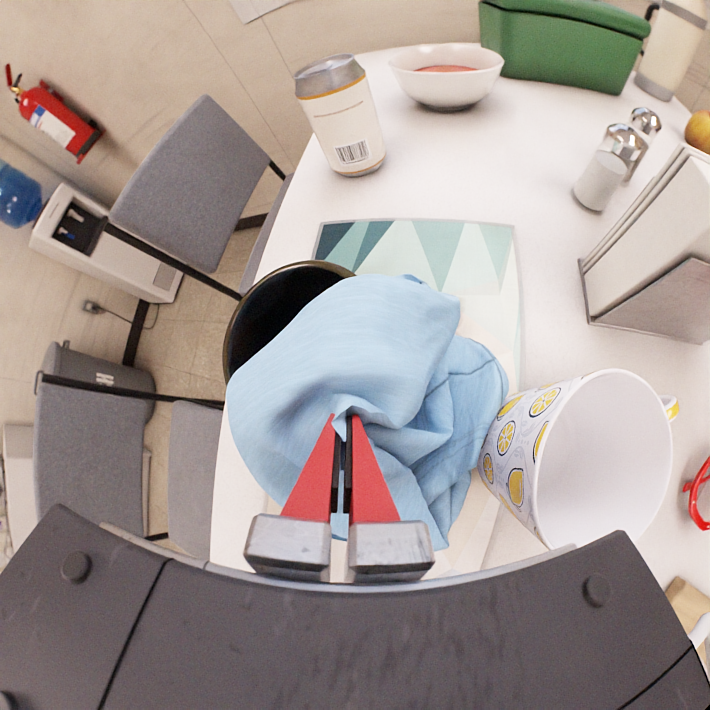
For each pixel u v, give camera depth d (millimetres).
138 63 331
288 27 322
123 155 709
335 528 120
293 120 644
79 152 494
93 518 347
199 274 528
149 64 348
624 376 65
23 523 421
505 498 91
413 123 238
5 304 595
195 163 421
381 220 210
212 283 565
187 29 276
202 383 1192
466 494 135
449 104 205
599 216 147
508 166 187
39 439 277
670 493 81
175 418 585
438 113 232
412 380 95
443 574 130
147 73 377
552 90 189
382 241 204
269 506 181
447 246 186
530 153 182
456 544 134
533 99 195
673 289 66
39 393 291
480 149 201
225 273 1324
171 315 1420
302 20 304
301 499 53
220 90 505
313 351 94
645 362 115
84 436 373
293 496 54
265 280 131
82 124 433
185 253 465
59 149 543
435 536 119
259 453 101
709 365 83
